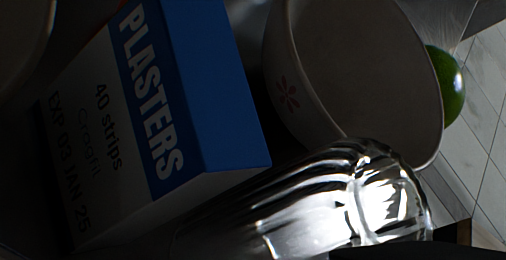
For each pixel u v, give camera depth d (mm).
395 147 362
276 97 299
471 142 2408
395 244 99
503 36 3066
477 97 2580
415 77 379
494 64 2848
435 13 547
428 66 375
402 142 365
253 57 342
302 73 274
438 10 554
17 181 219
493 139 2586
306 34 355
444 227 567
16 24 189
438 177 2127
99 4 269
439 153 2182
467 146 2370
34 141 229
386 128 373
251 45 344
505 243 2313
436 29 538
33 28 183
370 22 370
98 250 239
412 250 93
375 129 373
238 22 341
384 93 381
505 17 1569
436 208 2058
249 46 342
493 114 2659
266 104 340
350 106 376
